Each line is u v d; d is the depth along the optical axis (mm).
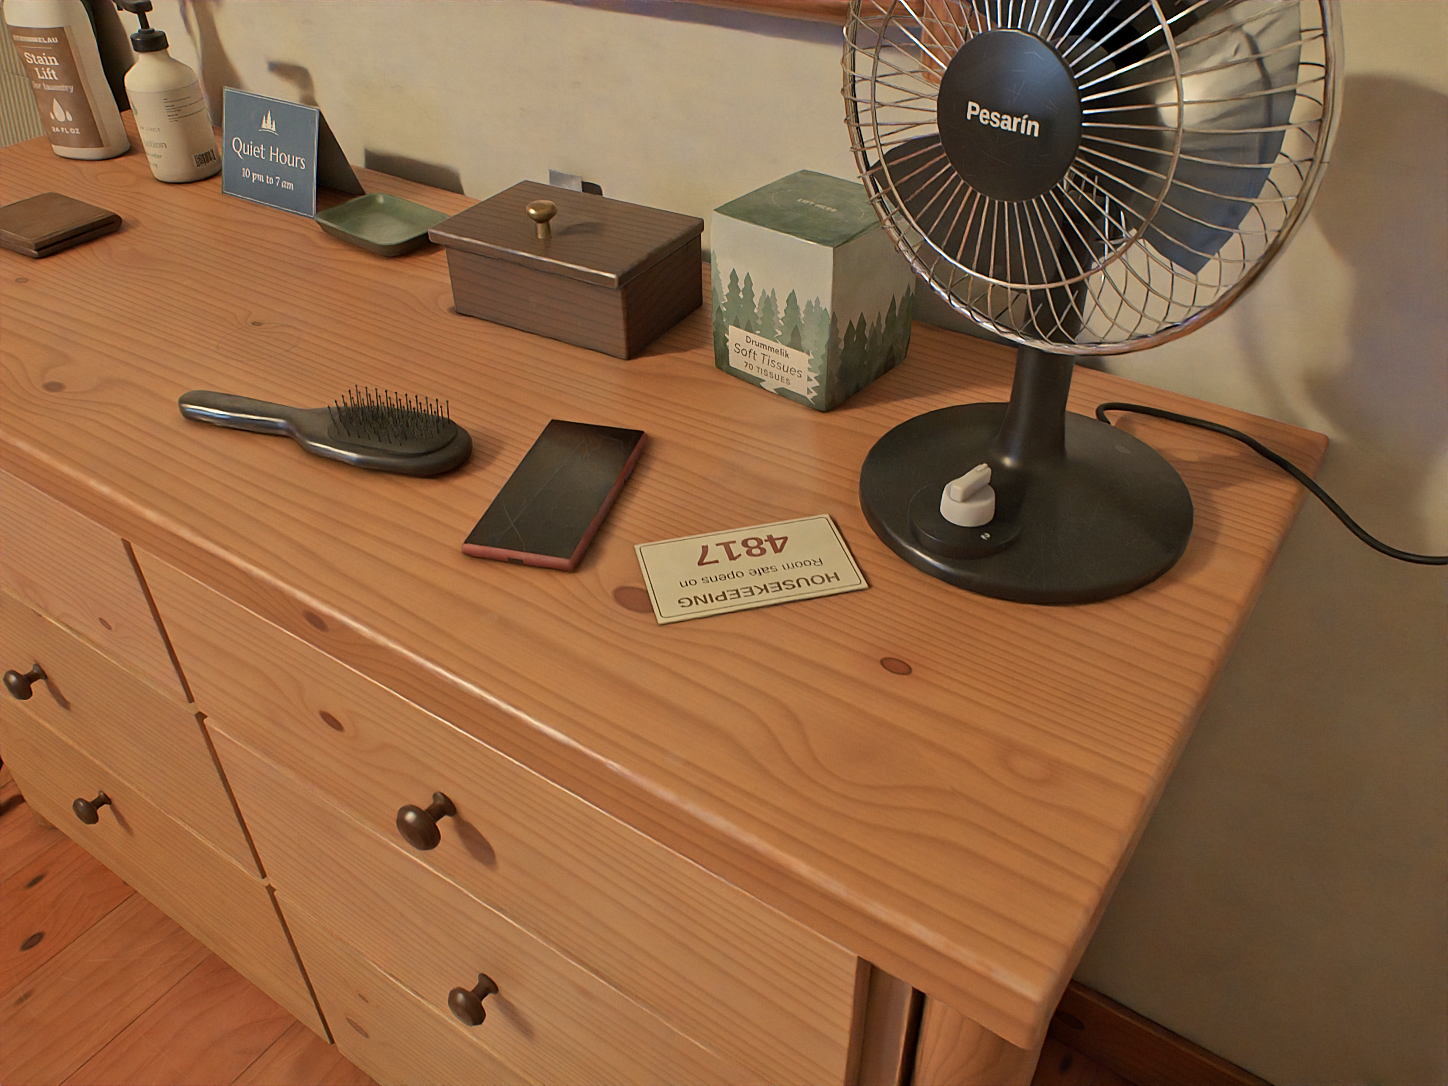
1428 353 770
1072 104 519
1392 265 755
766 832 545
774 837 542
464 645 651
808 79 927
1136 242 534
